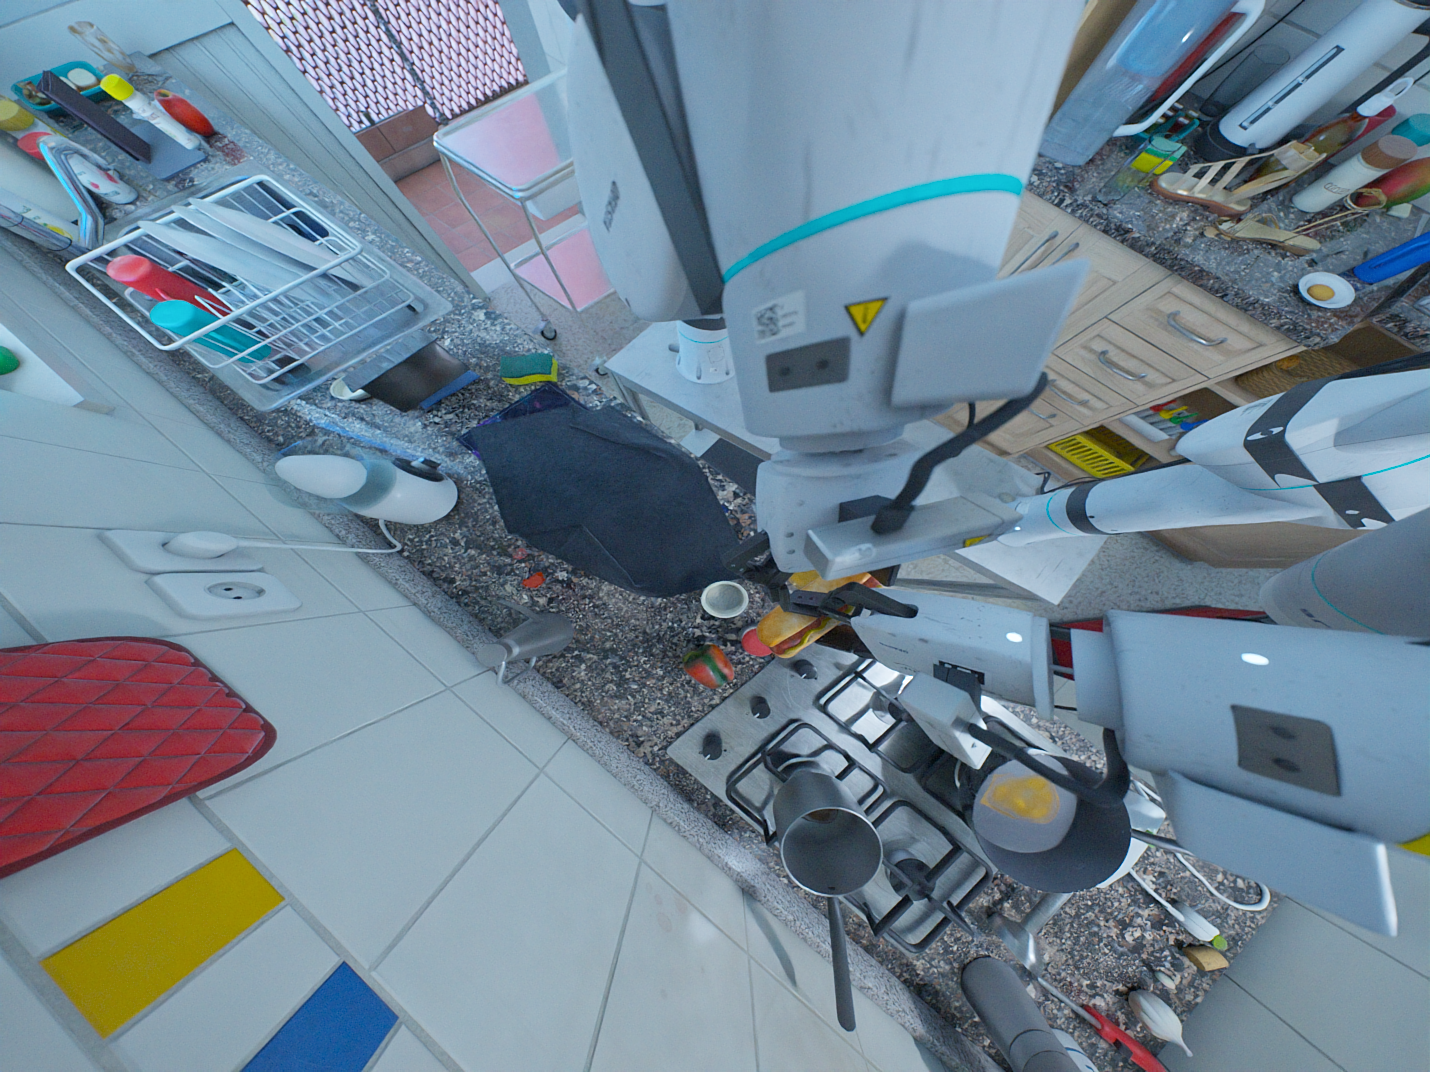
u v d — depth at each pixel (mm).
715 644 549
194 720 227
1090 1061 439
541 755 420
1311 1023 425
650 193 112
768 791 506
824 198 74
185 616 296
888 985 448
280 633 339
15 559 257
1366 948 441
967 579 1479
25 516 284
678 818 460
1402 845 89
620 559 567
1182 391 909
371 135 1646
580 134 121
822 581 290
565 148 901
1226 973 486
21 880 160
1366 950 440
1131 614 147
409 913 233
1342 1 640
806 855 432
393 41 1493
